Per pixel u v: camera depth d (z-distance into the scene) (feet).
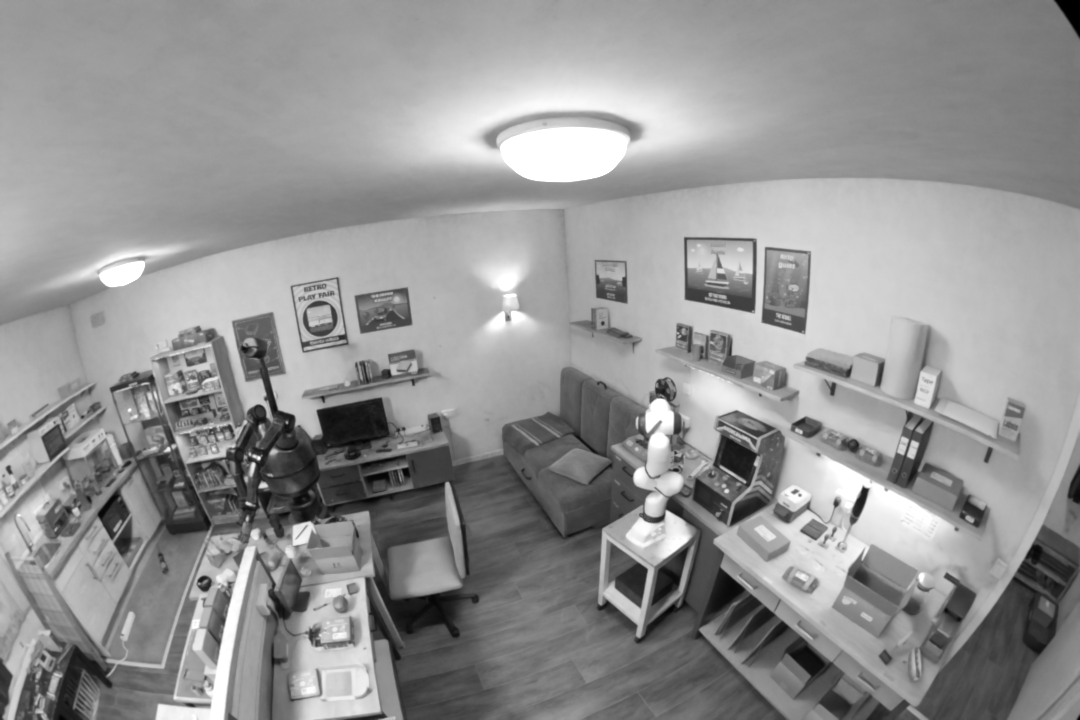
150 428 8.911
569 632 6.962
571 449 11.447
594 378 12.805
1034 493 1.712
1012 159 1.043
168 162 1.843
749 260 6.281
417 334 11.947
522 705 5.405
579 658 6.324
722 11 1.090
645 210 8.717
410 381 12.280
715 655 5.829
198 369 9.417
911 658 2.286
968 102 0.842
